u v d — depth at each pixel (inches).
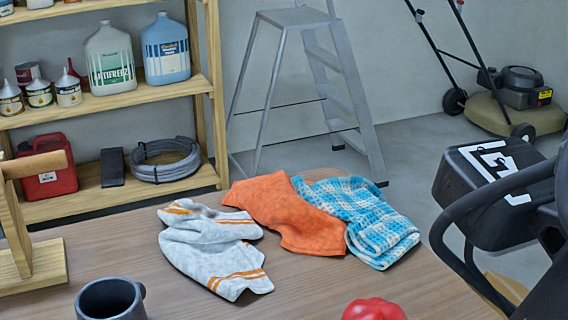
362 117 85.24
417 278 28.49
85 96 77.21
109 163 87.41
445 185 8.67
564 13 117.48
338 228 30.98
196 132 98.71
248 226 32.62
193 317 26.08
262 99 103.06
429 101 121.10
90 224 33.48
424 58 114.85
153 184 85.77
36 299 26.89
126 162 92.79
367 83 111.56
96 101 75.14
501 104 99.39
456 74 120.91
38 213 77.90
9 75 80.98
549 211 7.52
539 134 106.17
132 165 86.17
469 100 115.31
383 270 29.21
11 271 28.00
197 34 88.74
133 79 78.22
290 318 26.01
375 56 109.29
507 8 118.51
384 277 28.67
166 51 78.08
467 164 8.43
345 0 100.53
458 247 76.96
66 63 84.34
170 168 84.65
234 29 94.19
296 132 109.78
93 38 73.16
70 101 73.36
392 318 22.04
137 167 85.29
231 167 100.42
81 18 82.09
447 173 8.57
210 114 99.92
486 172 8.31
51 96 73.99
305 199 33.33
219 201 35.96
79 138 91.15
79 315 21.59
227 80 98.20
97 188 84.71
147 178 85.71
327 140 110.39
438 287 27.74
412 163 100.92
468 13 114.31
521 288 53.11
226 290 26.85
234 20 93.40
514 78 107.02
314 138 111.32
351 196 35.72
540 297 6.88
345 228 31.25
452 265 9.31
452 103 119.55
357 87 82.58
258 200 32.94
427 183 94.05
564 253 6.89
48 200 81.34
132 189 84.37
